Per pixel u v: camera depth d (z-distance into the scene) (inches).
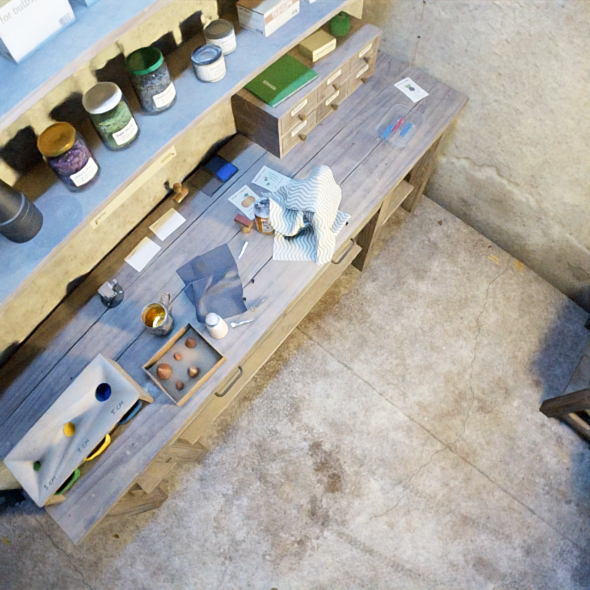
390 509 71.81
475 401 77.95
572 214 68.56
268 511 72.48
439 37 61.08
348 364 81.48
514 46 53.75
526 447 74.34
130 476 45.27
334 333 83.74
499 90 61.13
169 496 73.76
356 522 71.27
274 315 51.48
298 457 75.72
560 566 66.10
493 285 86.12
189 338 49.30
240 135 61.42
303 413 78.52
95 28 26.00
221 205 57.18
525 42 52.12
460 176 81.87
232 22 43.74
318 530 71.03
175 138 38.19
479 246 89.40
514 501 70.99
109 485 44.93
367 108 62.65
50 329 51.74
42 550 70.16
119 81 39.89
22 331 50.49
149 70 34.25
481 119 67.89
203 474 75.08
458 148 76.65
